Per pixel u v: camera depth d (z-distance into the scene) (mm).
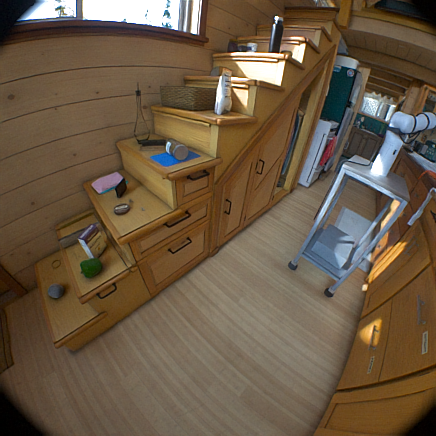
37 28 342
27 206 700
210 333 892
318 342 871
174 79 1012
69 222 901
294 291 1142
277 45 835
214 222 1096
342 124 2100
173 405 590
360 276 1266
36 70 458
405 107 1830
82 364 636
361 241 1144
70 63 555
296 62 877
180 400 613
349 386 528
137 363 713
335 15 1013
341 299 1101
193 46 956
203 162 794
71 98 651
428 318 379
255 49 1036
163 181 758
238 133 875
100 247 760
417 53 976
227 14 946
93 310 721
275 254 1392
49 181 754
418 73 1236
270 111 988
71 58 544
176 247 960
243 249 1402
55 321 625
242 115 869
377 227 1657
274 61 866
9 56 335
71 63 558
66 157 776
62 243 738
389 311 645
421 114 562
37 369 528
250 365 773
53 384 508
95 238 718
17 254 723
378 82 2594
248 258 1337
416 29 656
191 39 904
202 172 826
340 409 462
